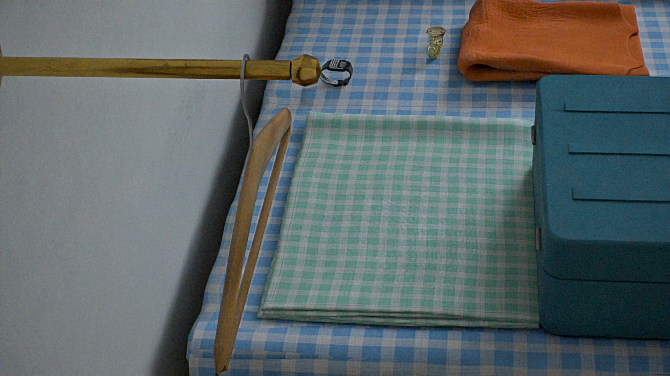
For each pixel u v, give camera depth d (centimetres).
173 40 189.5
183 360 201.6
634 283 168.2
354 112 229.2
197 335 178.5
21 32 126.0
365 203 203.5
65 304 142.0
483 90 234.1
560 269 168.4
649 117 191.1
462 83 236.6
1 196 121.8
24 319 128.9
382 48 250.3
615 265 167.0
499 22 249.4
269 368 174.9
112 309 160.8
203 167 212.9
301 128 225.3
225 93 230.0
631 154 182.6
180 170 196.2
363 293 183.9
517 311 179.0
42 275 134.1
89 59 115.0
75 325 145.8
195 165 206.7
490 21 248.3
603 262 166.9
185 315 202.3
